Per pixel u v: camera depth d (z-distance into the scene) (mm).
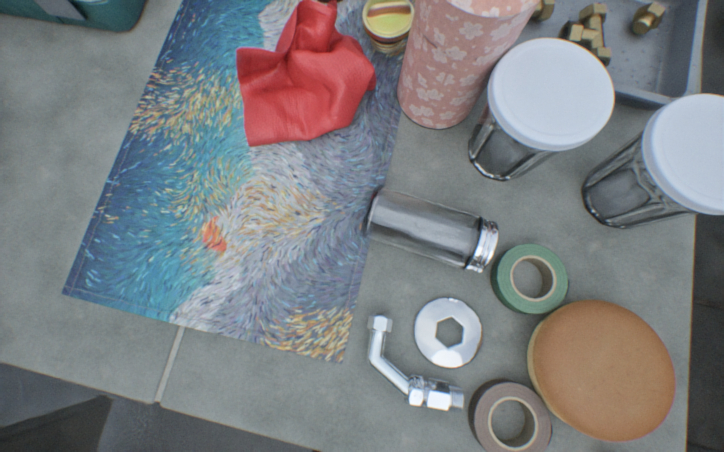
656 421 281
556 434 319
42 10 398
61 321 345
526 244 337
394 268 352
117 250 358
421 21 273
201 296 347
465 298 345
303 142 382
